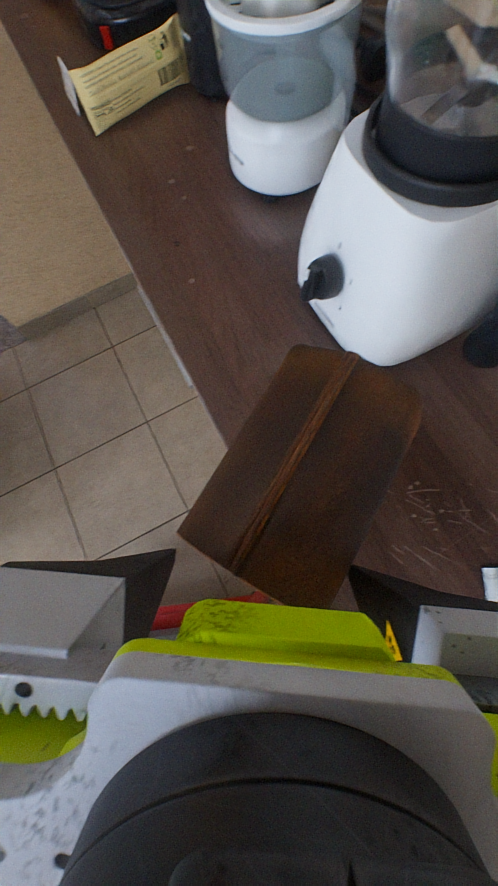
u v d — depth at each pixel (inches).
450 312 10.76
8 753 2.13
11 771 2.03
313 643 2.05
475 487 11.53
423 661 3.34
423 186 8.12
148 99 18.43
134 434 52.72
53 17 22.28
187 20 15.77
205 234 15.80
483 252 9.26
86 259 52.69
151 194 16.85
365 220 9.44
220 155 17.21
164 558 5.14
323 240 11.15
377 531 11.40
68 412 54.86
